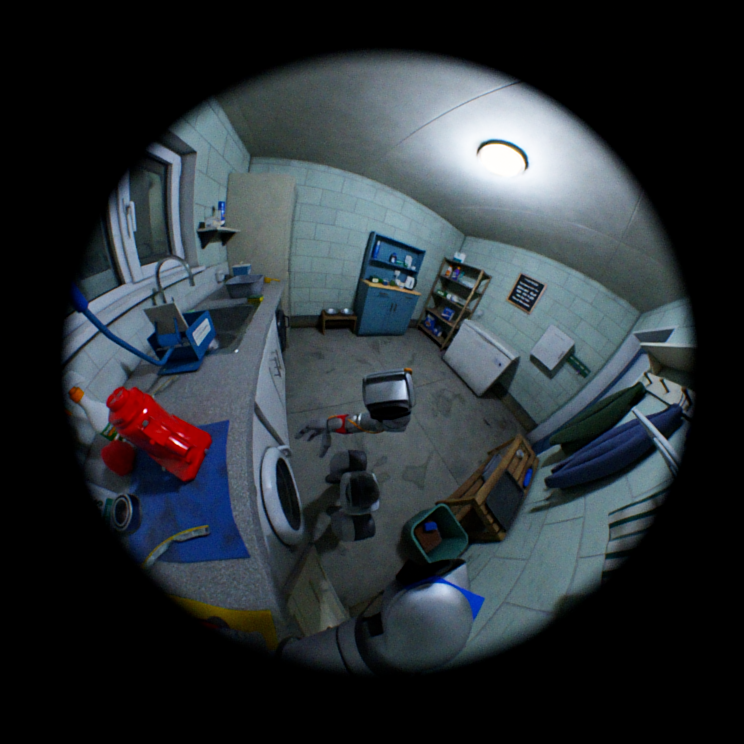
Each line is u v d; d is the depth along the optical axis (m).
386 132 0.363
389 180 1.073
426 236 1.940
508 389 1.967
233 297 0.700
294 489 0.572
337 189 1.088
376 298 2.033
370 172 0.952
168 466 0.098
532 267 1.329
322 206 1.186
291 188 0.692
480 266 2.070
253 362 0.404
